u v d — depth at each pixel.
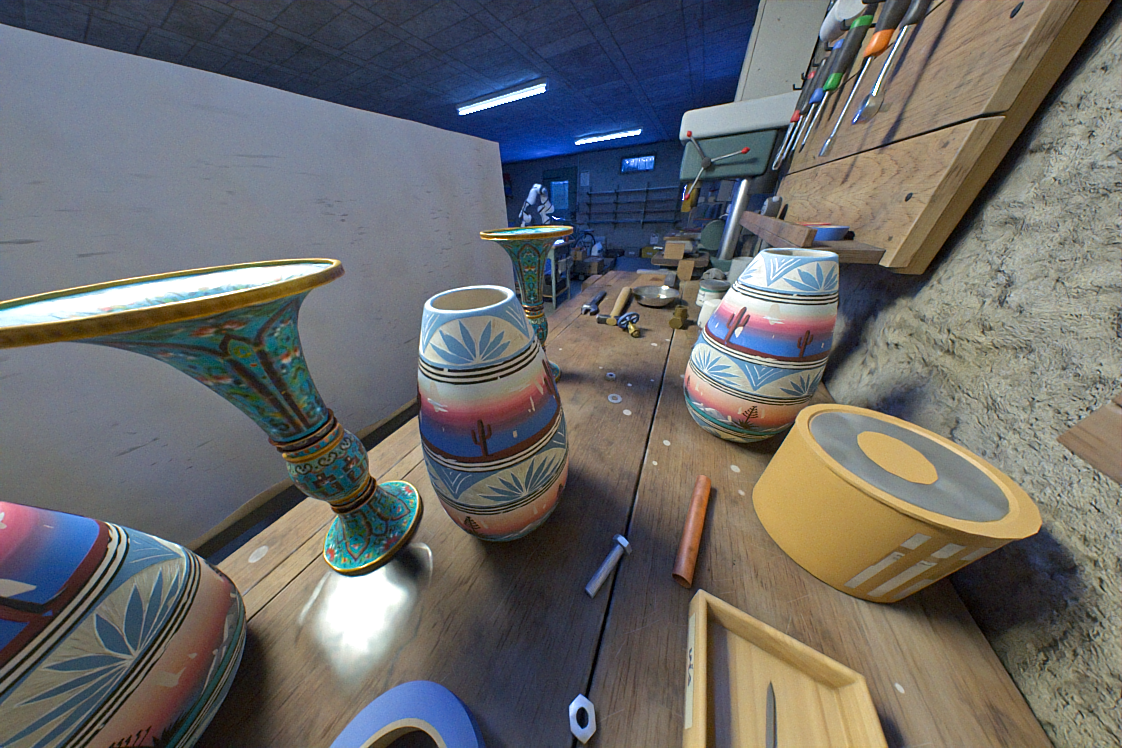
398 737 0.169
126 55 0.298
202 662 0.162
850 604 0.215
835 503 0.201
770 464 0.273
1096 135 0.208
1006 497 0.174
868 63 0.394
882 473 0.193
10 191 0.265
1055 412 0.198
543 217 3.772
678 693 0.180
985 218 0.278
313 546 0.273
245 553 0.270
